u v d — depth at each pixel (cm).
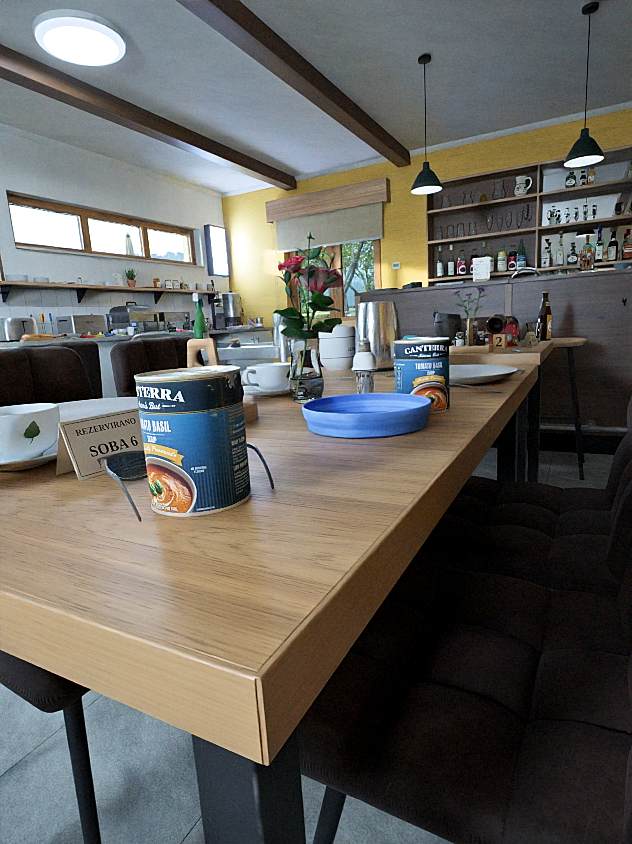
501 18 301.0
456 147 509.8
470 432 63.0
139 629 25.0
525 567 89.5
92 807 74.8
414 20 297.8
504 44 330.3
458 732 52.0
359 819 91.1
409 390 76.9
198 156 506.7
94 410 95.2
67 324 435.8
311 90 350.8
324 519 37.7
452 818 45.5
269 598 27.2
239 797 30.2
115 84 352.3
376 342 142.8
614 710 53.6
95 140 450.0
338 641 27.8
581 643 65.8
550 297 305.3
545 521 104.9
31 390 103.9
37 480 52.9
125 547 34.8
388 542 34.5
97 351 293.5
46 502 45.6
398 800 48.0
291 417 80.8
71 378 109.7
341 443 61.3
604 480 262.3
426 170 350.8
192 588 28.7
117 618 26.1
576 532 99.4
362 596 30.7
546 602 76.4
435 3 282.9
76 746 74.5
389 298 352.7
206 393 38.6
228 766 30.1
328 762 51.8
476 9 290.7
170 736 112.4
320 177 584.1
